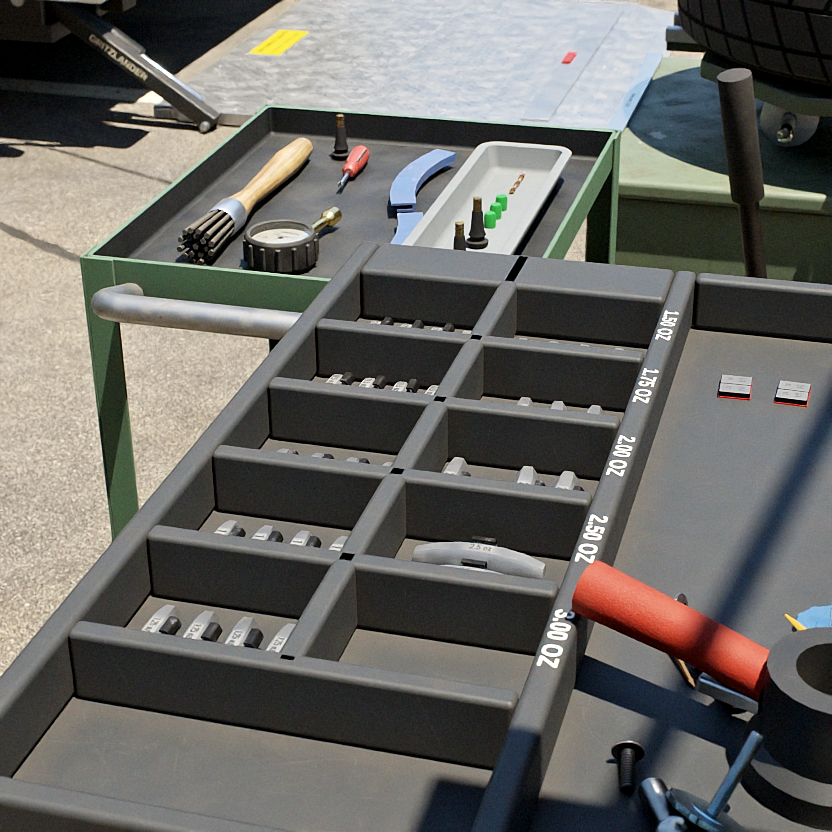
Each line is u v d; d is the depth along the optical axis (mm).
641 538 849
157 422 2747
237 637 760
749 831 655
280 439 949
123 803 621
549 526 825
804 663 677
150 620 773
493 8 5058
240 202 1440
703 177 1987
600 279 1059
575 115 4104
